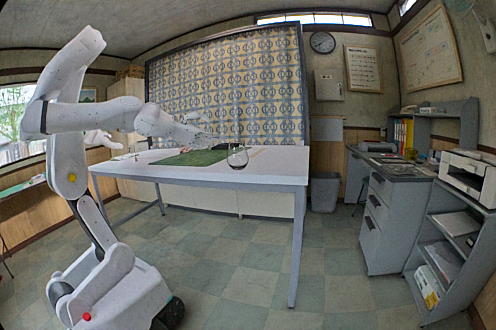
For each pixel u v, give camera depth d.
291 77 1.249
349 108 1.761
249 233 1.578
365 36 1.468
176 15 1.493
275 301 0.850
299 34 1.086
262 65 1.266
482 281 0.255
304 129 1.259
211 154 1.097
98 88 1.842
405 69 1.270
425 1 0.557
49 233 1.085
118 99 0.395
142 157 1.220
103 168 0.931
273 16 1.709
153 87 1.596
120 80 1.861
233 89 1.381
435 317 0.369
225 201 1.789
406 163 0.872
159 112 0.496
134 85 1.998
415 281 0.666
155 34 1.800
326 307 0.757
